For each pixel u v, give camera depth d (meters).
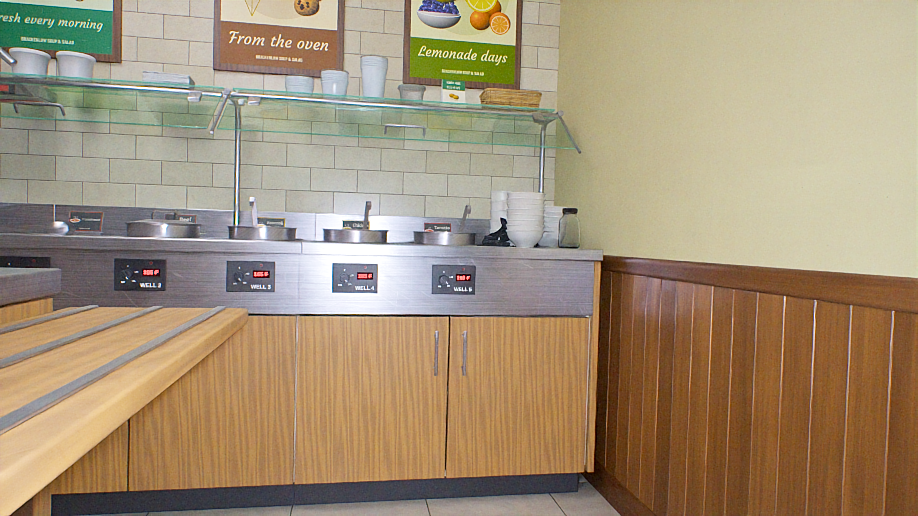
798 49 1.290
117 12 2.485
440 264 2.056
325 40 2.630
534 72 2.813
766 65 1.390
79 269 1.864
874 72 1.099
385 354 2.034
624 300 2.077
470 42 2.739
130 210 2.512
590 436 2.170
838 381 1.158
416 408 2.058
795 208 1.288
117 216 2.505
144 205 2.542
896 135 1.051
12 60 0.895
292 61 2.609
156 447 1.919
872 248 1.095
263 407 1.971
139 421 1.907
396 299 2.035
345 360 2.012
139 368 0.539
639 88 2.013
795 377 1.270
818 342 1.210
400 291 2.036
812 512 1.216
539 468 2.141
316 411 2.001
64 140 2.481
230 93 2.314
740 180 1.474
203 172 2.578
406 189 2.728
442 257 2.040
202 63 2.563
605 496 2.187
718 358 1.538
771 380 1.342
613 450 2.137
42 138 2.467
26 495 0.321
